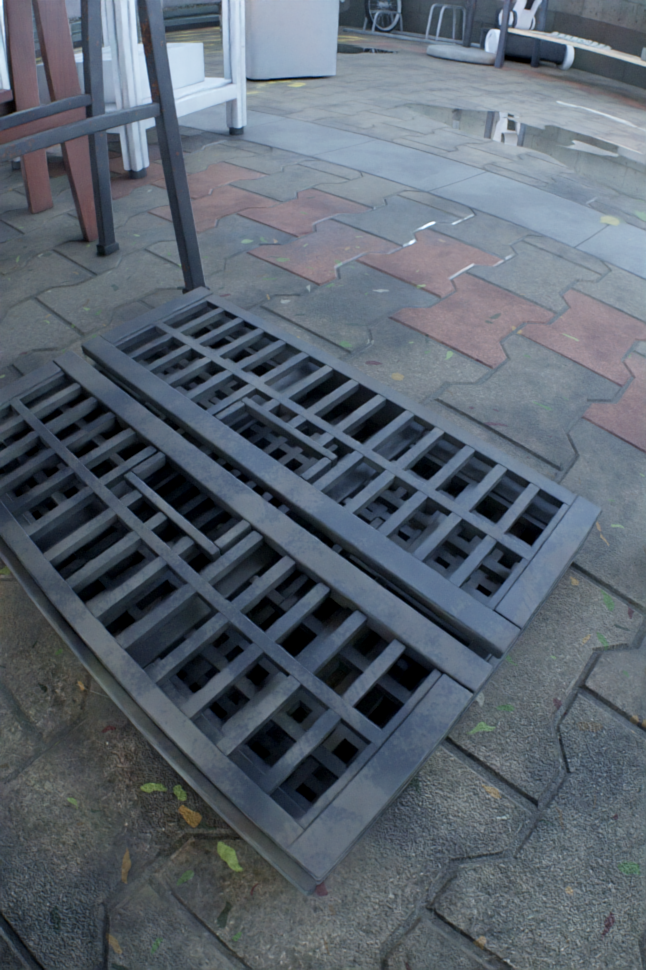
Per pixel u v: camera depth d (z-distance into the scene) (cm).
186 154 125.5
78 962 26.0
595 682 40.8
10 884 28.7
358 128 146.5
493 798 35.0
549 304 80.1
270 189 107.6
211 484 44.2
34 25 320.7
